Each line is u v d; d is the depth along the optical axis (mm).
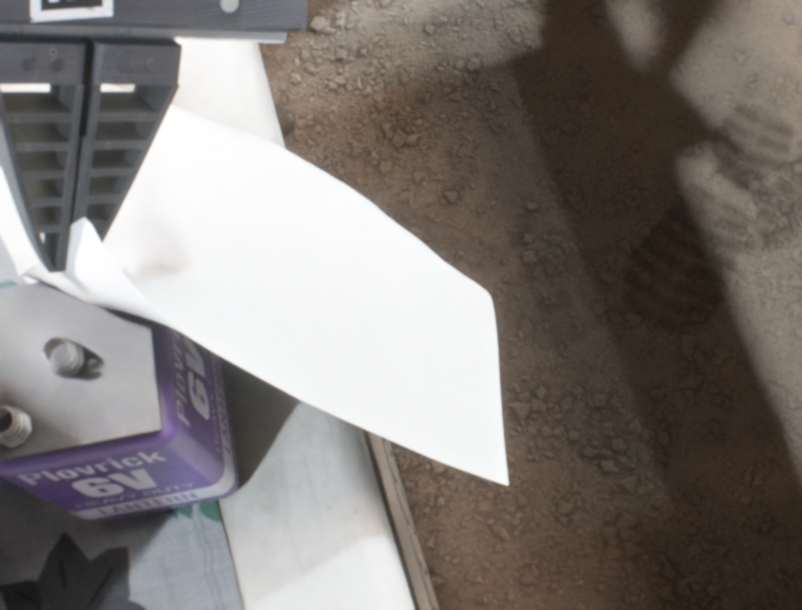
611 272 1287
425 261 496
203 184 440
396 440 427
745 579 1158
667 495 1192
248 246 427
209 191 439
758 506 1185
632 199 1321
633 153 1342
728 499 1189
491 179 1333
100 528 452
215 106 525
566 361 1250
